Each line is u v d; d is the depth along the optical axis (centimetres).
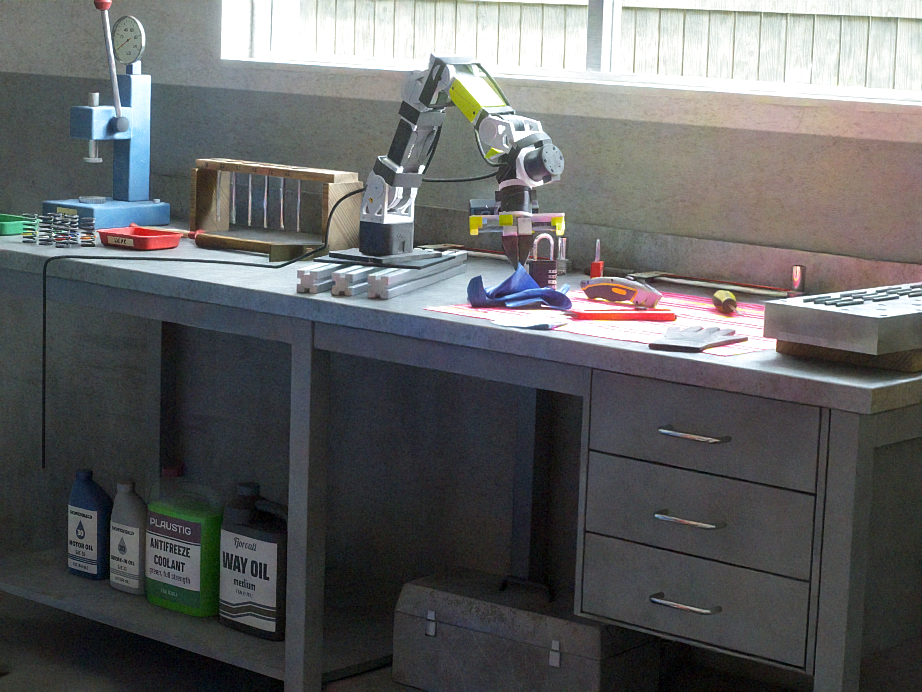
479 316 379.2
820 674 338.9
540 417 455.8
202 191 492.5
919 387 332.4
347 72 490.2
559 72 464.0
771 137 420.8
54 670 477.2
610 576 364.4
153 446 532.7
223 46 516.9
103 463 558.1
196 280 414.6
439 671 413.4
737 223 427.6
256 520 449.3
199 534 455.9
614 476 362.0
